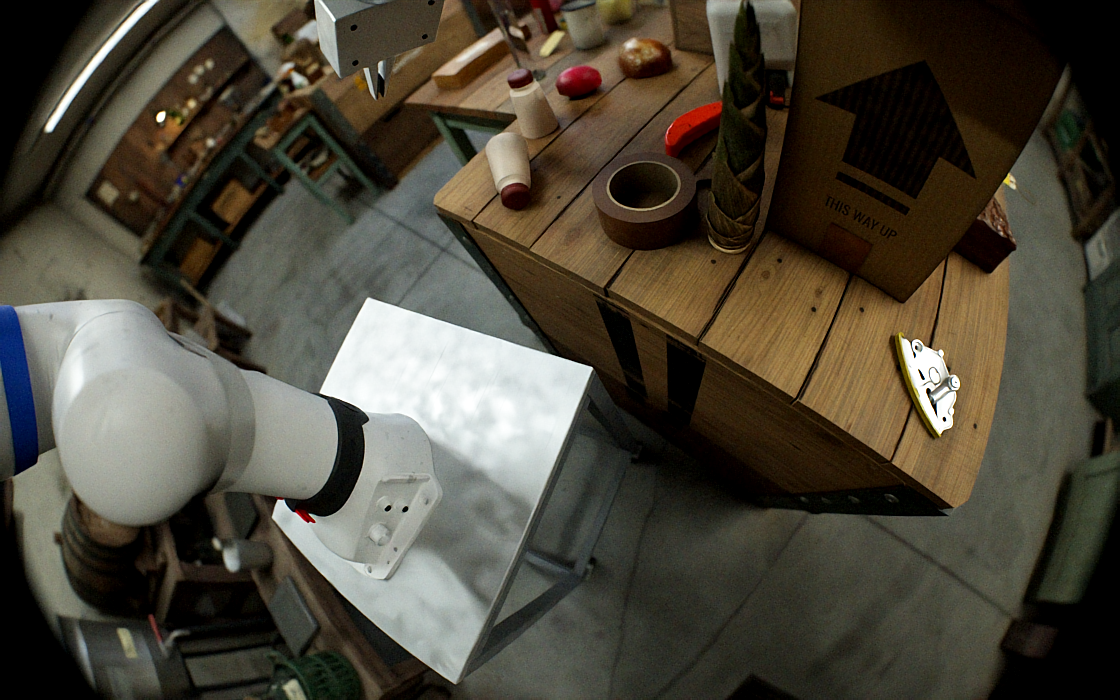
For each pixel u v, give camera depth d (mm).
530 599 1024
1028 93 62
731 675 753
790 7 285
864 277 307
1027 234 846
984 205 145
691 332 347
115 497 82
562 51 795
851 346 292
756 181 274
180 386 128
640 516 1049
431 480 403
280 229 2552
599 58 615
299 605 776
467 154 1141
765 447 471
